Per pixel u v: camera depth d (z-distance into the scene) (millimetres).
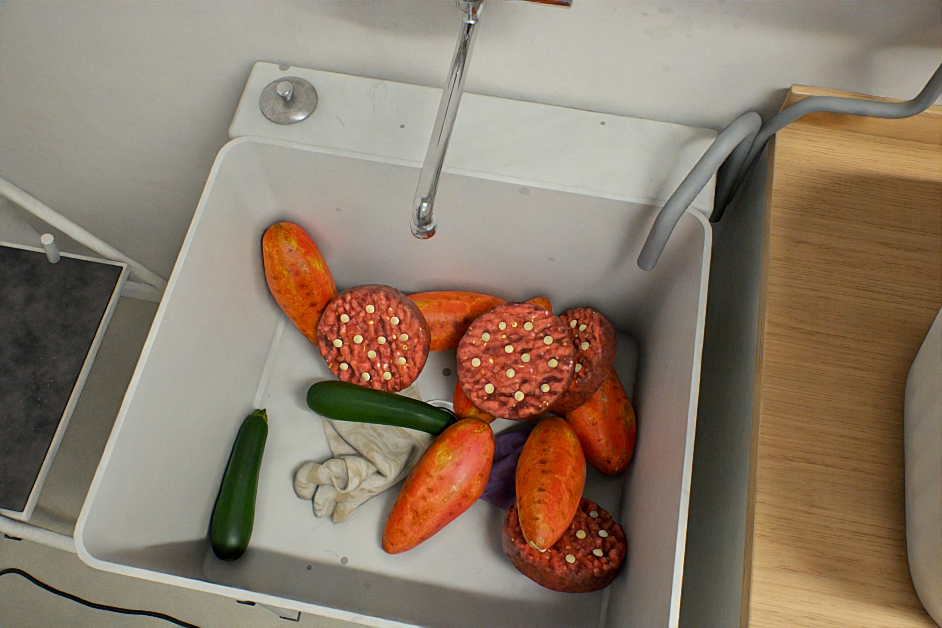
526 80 1006
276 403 1181
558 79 994
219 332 1038
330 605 1069
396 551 1072
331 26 987
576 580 966
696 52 914
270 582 1082
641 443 1059
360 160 981
